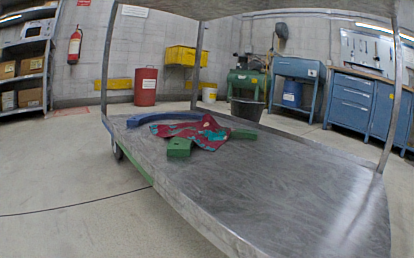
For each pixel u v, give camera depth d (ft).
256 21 10.868
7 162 1.485
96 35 6.039
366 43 5.781
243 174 1.247
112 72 7.264
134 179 2.130
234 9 2.360
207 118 2.094
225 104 10.820
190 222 0.820
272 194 1.016
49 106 5.483
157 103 8.692
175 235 1.367
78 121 4.344
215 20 10.212
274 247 0.612
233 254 0.618
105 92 2.373
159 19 7.843
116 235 1.212
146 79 7.080
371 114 5.067
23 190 1.196
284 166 1.426
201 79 11.020
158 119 2.589
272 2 1.849
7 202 0.861
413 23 2.561
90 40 5.935
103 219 1.346
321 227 0.703
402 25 3.374
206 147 1.673
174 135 1.727
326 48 7.822
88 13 5.276
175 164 1.292
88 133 3.501
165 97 9.710
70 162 2.168
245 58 10.752
